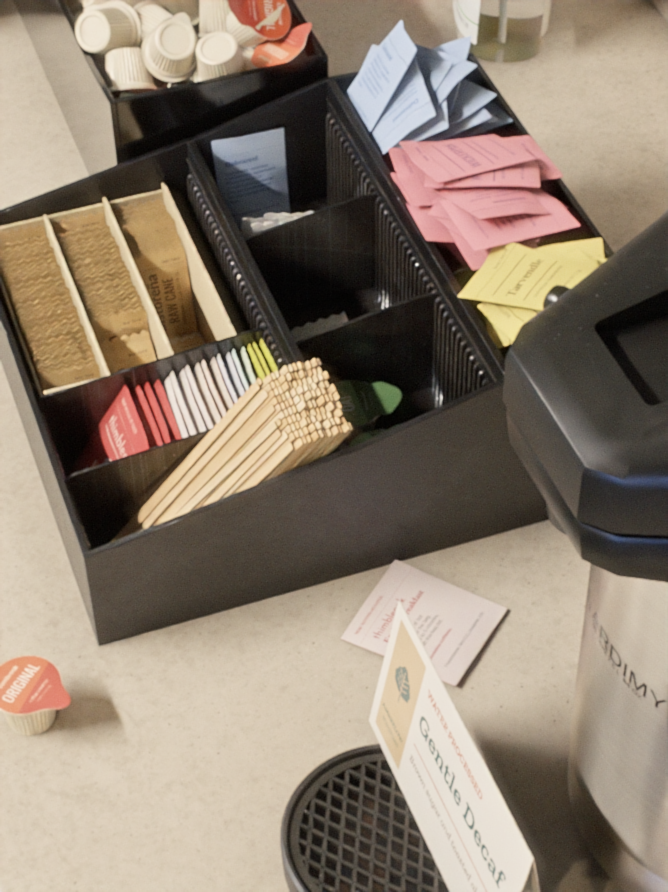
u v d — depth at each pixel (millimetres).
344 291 1165
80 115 1265
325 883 915
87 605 1017
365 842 911
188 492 1020
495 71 1375
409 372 1095
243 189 1195
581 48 1393
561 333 703
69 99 1295
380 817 921
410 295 1103
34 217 1165
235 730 980
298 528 1008
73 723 985
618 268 716
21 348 1105
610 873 902
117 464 1021
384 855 925
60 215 1166
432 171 1082
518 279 1025
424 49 1156
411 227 1078
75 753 972
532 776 958
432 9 1431
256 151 1182
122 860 928
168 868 925
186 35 1166
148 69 1185
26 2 1379
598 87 1360
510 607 1034
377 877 898
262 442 992
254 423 1002
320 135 1196
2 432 1131
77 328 1097
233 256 1117
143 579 994
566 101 1349
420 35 1408
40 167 1305
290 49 1176
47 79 1376
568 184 1284
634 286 709
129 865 926
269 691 997
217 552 999
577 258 1031
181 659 1012
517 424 718
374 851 908
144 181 1174
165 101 1151
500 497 1048
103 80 1219
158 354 1114
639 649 784
